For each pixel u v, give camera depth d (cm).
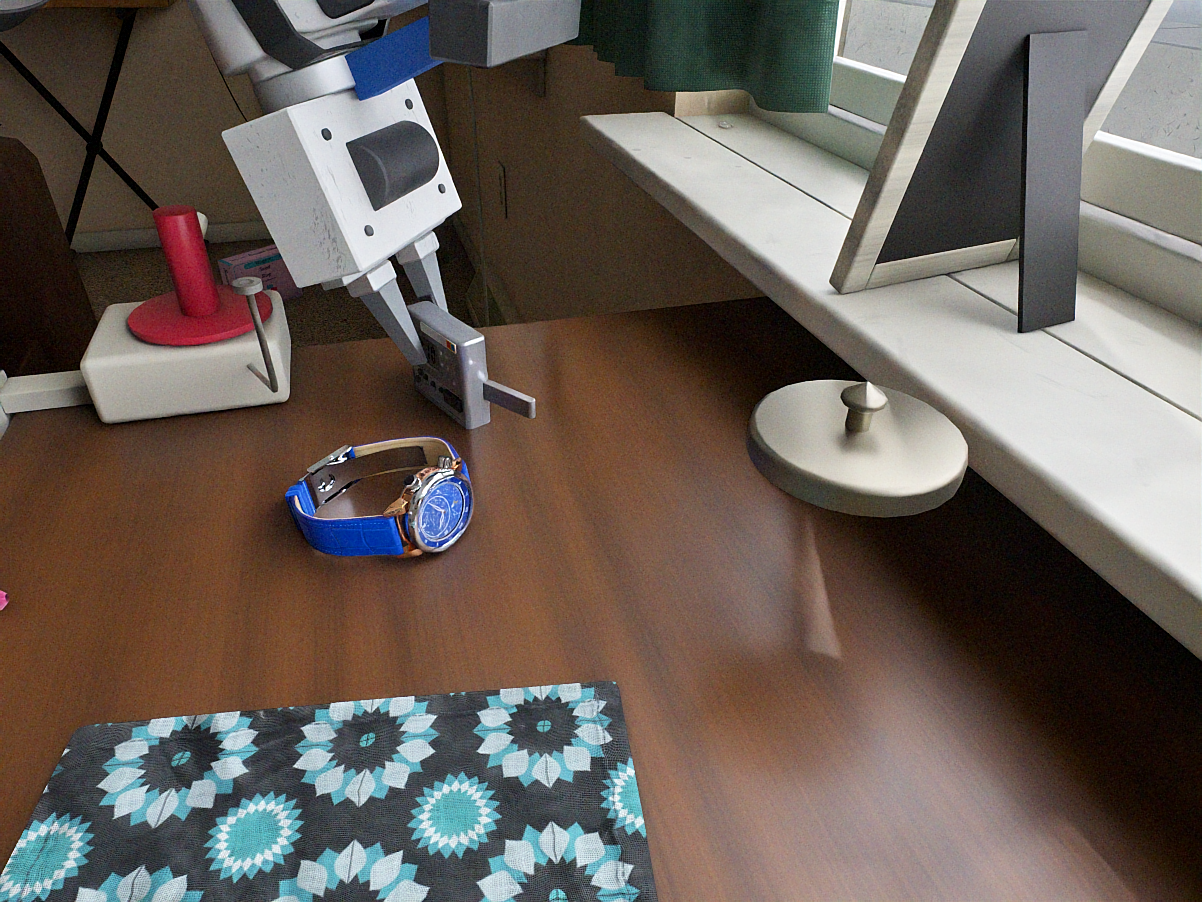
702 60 61.5
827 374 56.8
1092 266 50.6
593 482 45.7
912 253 47.6
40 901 26.2
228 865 27.2
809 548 41.2
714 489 45.3
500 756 30.8
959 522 43.2
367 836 28.1
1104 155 49.1
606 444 48.9
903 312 45.6
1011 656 35.5
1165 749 31.7
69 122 222.2
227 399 50.7
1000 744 31.7
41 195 139.8
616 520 42.9
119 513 42.7
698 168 70.3
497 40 35.5
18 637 35.5
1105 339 43.1
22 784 29.7
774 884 27.0
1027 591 38.9
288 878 26.9
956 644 36.0
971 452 36.5
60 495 43.9
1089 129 46.3
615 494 44.8
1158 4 41.6
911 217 45.3
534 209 161.0
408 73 41.8
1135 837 28.7
